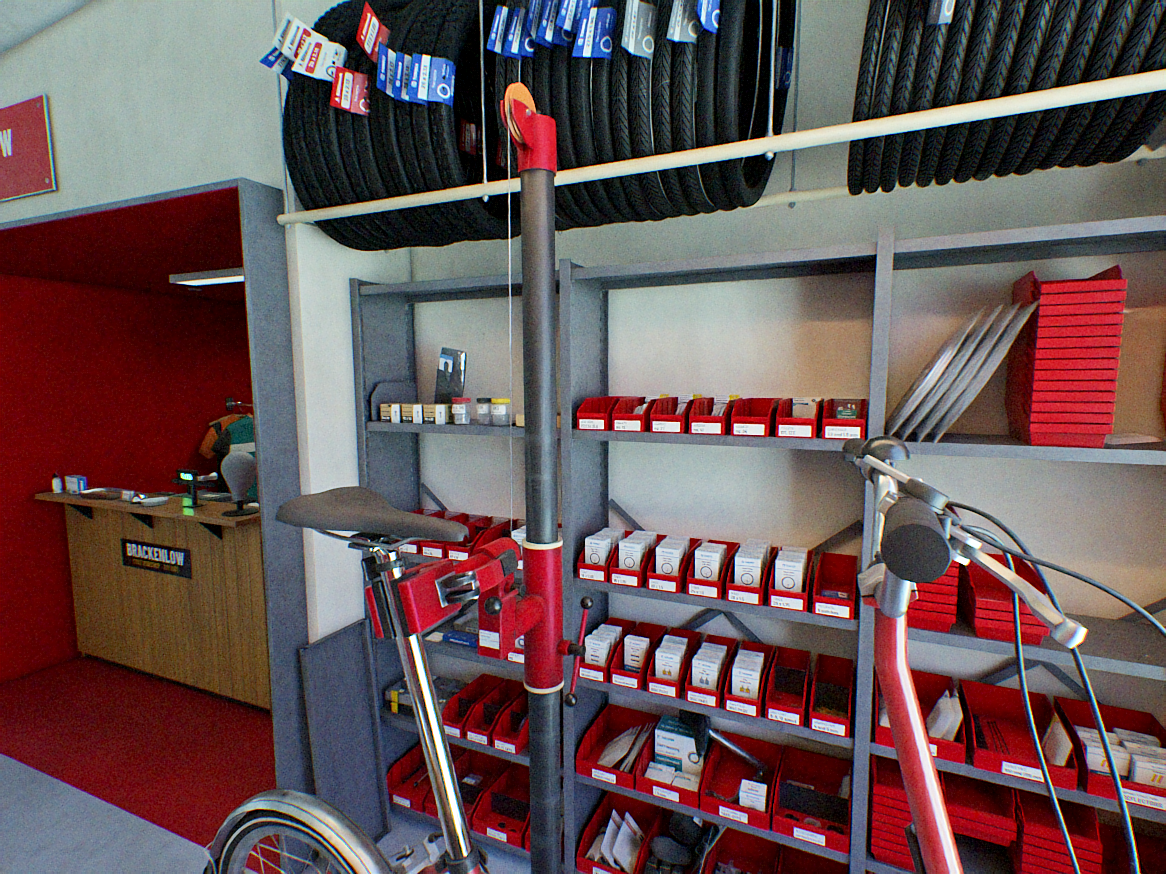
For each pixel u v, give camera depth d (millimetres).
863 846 1747
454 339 2581
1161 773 1507
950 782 1816
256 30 2088
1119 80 1105
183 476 3855
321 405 2235
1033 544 1802
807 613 1755
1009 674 1832
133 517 3683
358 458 2401
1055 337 1463
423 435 2702
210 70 2198
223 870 1062
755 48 1779
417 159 1708
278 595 2164
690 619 2268
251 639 3345
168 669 3690
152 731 3237
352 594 2411
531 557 1191
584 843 2216
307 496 855
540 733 1235
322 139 1761
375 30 1633
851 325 1943
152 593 3681
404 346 2590
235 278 3568
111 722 3327
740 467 2134
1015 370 1644
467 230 1894
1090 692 518
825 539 2041
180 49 2250
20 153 2702
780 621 2131
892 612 530
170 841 2477
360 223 1988
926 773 580
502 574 940
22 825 2583
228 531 3334
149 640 3742
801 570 1795
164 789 2785
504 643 1063
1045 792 1558
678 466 2227
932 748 1653
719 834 2099
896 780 1823
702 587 1875
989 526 1843
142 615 3746
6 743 3156
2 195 2795
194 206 2215
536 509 1185
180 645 3617
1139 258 1642
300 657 2195
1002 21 1122
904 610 528
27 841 2495
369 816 2452
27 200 2755
